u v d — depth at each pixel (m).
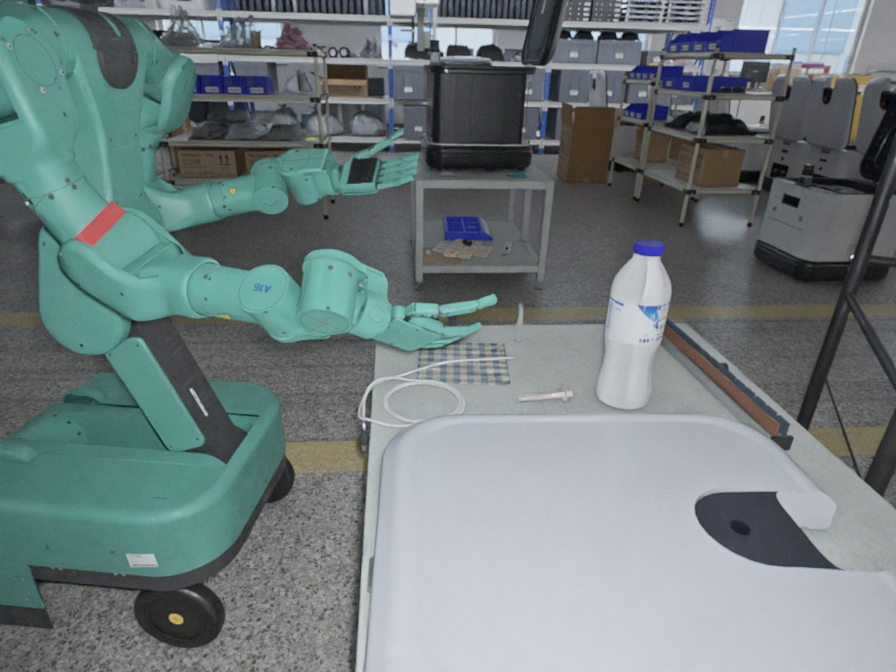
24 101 0.729
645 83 5.183
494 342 1.229
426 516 0.663
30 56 0.746
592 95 6.816
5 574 1.146
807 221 3.321
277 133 4.380
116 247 0.838
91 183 0.989
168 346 1.180
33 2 7.062
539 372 1.113
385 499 0.707
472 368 1.118
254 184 1.241
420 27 3.363
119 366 1.150
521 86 3.011
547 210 3.045
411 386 1.055
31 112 0.735
